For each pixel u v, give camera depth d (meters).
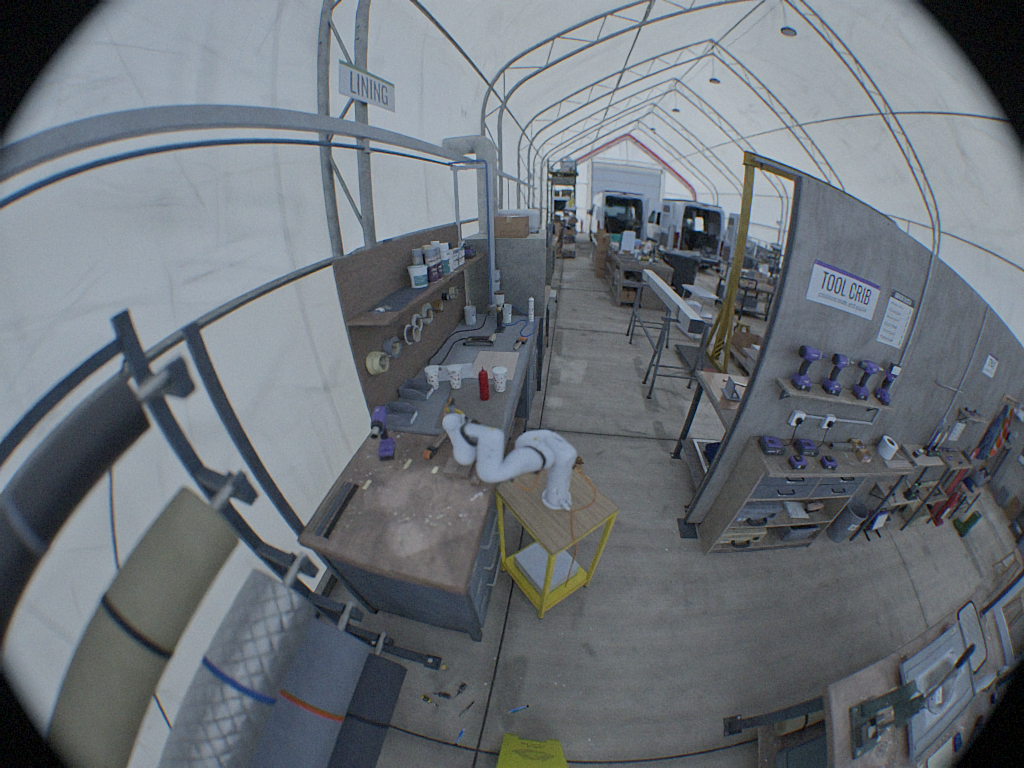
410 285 1.809
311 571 0.774
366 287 1.450
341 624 0.941
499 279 2.980
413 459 1.494
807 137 4.354
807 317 1.111
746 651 1.238
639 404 3.382
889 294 0.863
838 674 0.837
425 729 1.065
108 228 0.369
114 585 0.212
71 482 0.156
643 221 10.660
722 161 10.344
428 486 1.356
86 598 0.272
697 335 4.950
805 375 1.179
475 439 1.117
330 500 1.251
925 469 1.284
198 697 0.294
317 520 1.160
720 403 1.887
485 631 1.568
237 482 0.540
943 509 1.211
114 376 0.476
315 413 1.688
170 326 0.739
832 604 1.263
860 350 1.089
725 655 1.258
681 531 2.047
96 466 0.210
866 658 0.802
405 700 1.193
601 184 18.151
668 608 1.595
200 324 0.797
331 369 1.800
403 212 2.343
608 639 1.487
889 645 0.756
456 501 1.290
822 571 1.503
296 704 0.579
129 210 0.426
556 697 1.231
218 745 0.232
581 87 5.367
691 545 1.947
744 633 1.338
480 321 2.971
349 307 1.342
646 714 1.081
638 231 11.278
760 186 9.403
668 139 12.557
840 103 2.332
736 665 1.185
